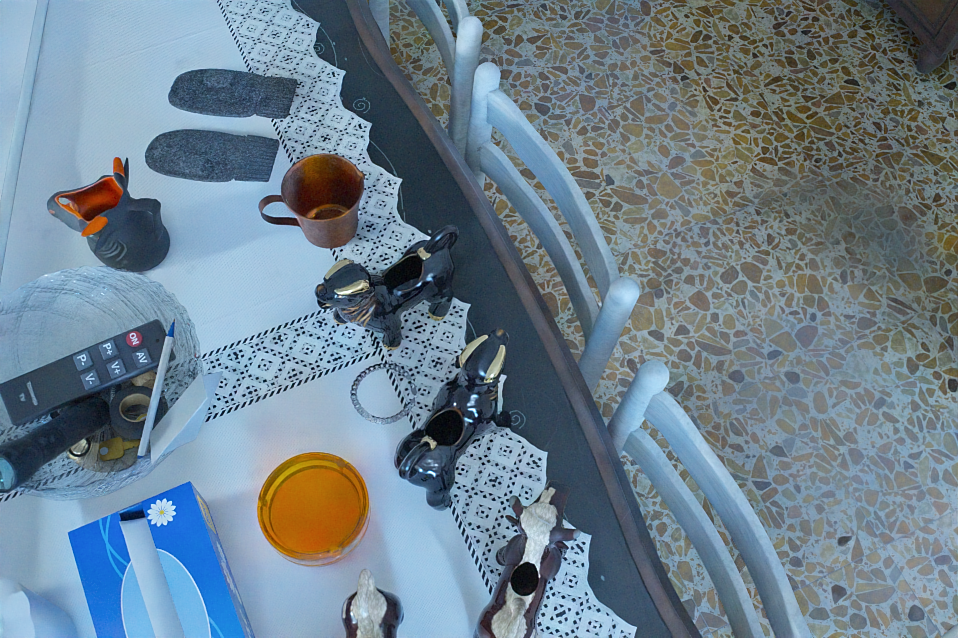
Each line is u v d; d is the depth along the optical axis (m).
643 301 1.978
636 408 1.030
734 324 1.959
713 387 1.884
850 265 2.044
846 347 1.942
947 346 1.952
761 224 2.089
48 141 1.131
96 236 0.978
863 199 2.136
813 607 1.674
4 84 1.174
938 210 2.129
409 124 1.166
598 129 2.207
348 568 0.892
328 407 0.973
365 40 1.233
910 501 1.780
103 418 0.892
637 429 1.087
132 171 1.113
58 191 0.991
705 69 2.317
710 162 2.171
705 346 1.930
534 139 1.179
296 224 1.045
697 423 1.844
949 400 1.890
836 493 1.783
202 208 1.091
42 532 0.896
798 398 1.879
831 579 1.700
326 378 0.989
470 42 1.233
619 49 2.339
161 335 0.908
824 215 2.109
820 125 2.242
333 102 1.177
